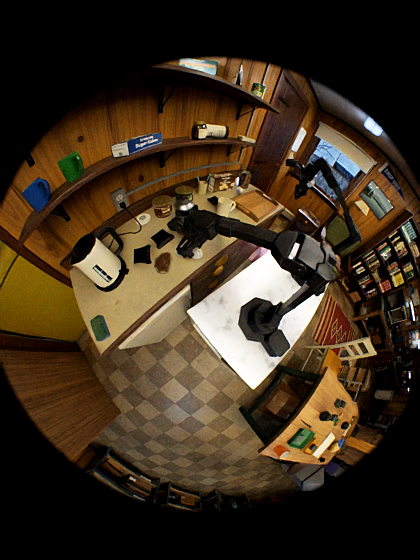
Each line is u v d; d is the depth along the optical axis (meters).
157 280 0.508
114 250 0.525
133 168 0.383
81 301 0.408
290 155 1.070
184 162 0.548
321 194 1.350
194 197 0.735
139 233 0.578
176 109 0.206
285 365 1.269
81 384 0.586
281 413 0.717
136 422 0.762
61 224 0.271
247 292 0.612
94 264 0.321
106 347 0.373
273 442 0.373
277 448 0.330
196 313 0.544
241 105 0.270
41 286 0.369
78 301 0.404
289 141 0.793
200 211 0.326
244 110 0.317
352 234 0.312
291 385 1.172
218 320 0.546
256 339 0.529
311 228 1.593
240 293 0.605
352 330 1.590
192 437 0.801
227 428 0.902
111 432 0.572
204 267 0.559
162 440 0.713
